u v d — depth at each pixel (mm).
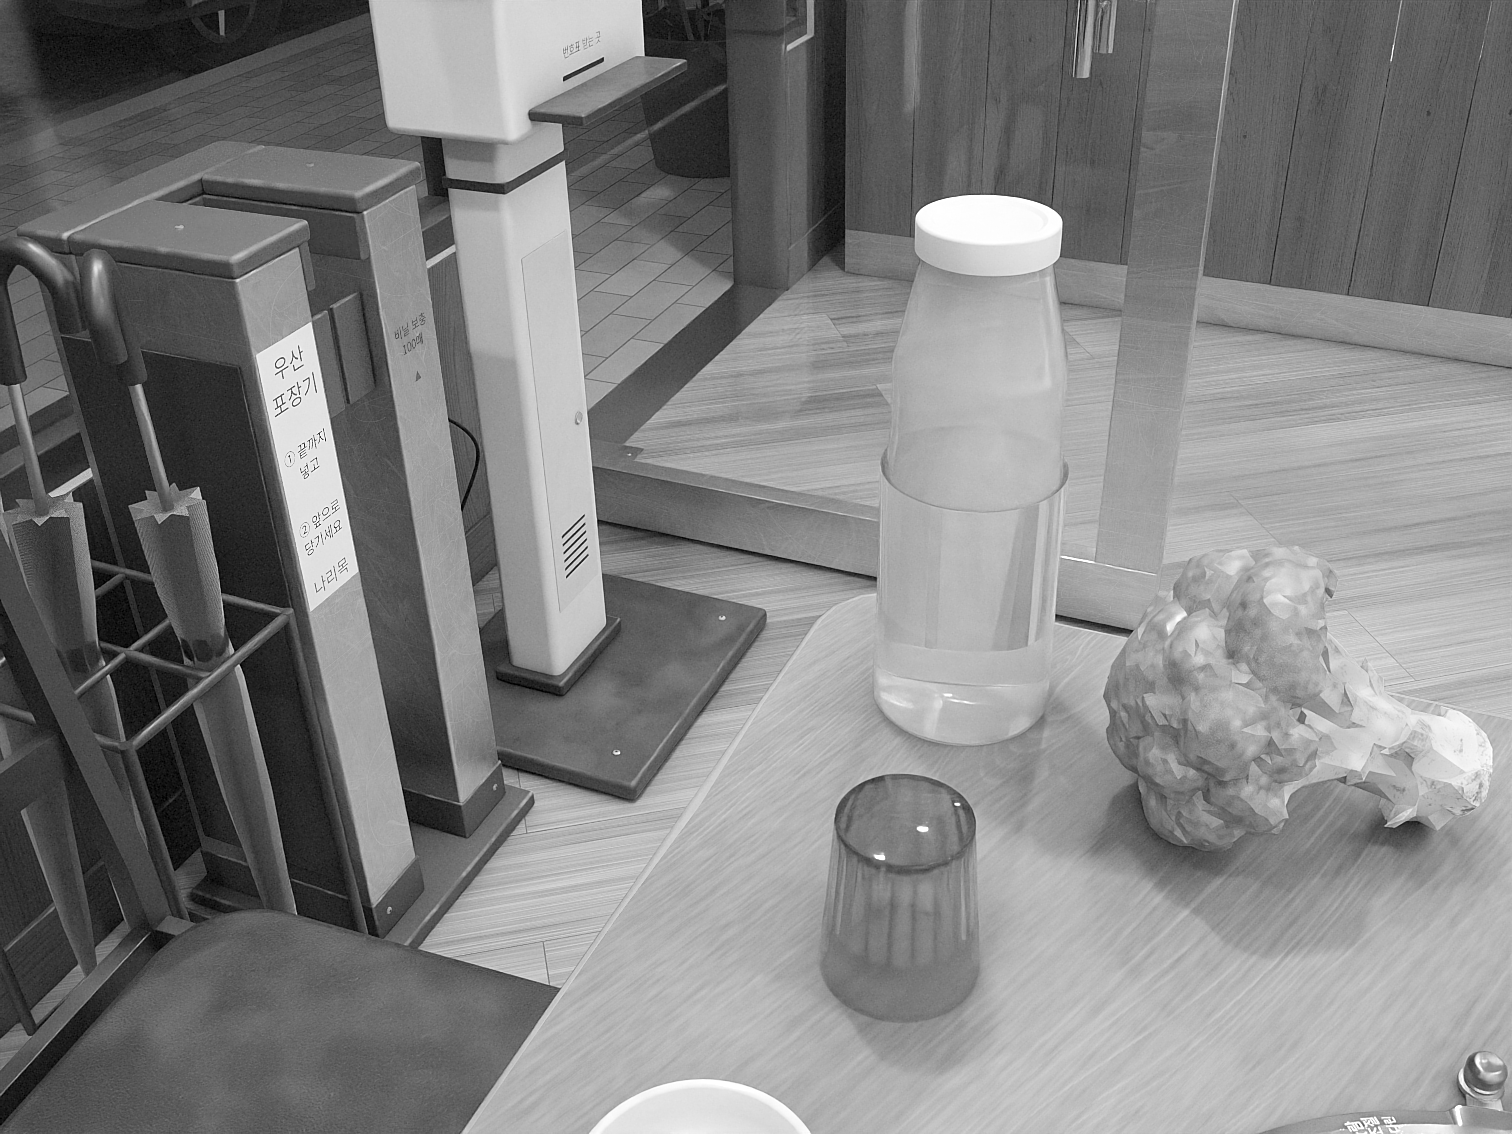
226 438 1304
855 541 2211
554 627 1933
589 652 2016
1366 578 2224
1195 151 1736
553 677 1968
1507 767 743
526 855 1755
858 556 2222
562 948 1630
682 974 640
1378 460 2534
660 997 630
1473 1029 604
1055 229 647
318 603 1397
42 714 1005
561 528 1891
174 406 1310
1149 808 685
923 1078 592
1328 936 650
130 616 1601
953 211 673
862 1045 606
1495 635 2092
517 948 1631
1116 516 2020
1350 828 708
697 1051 605
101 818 1045
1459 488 2448
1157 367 1890
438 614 1597
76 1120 896
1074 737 771
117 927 1663
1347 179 2784
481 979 992
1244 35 2728
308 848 1574
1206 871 686
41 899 1554
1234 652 636
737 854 703
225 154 1437
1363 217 2808
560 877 1723
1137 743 672
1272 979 630
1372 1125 557
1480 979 626
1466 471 2497
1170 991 626
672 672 2007
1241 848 699
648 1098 556
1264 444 2589
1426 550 2287
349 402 1414
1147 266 1829
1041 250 642
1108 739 695
